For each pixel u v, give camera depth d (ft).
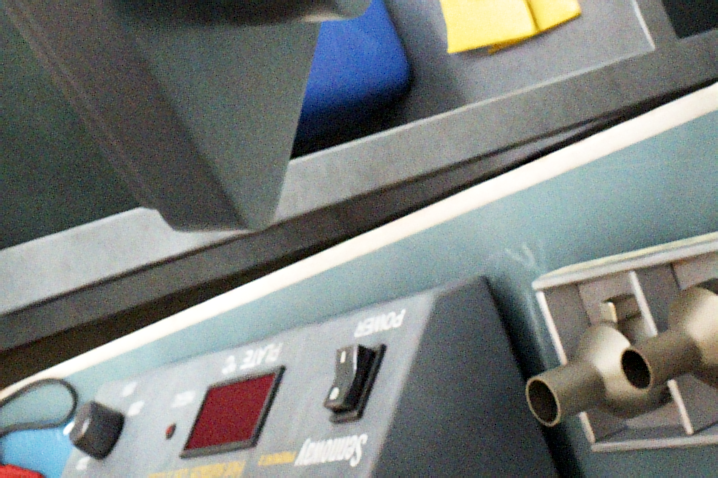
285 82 0.344
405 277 1.859
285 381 1.841
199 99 0.307
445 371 1.624
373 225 5.316
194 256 5.113
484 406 1.629
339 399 1.640
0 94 5.276
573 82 3.851
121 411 2.286
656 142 1.469
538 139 3.824
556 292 1.577
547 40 4.302
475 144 3.692
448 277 1.787
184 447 1.988
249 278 5.405
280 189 0.338
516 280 1.686
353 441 1.616
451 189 4.810
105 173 5.328
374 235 1.908
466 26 4.493
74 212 5.244
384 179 3.572
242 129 0.323
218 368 2.045
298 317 2.087
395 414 1.589
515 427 1.636
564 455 1.679
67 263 3.236
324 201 3.499
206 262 5.122
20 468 3.056
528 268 1.664
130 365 2.571
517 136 3.742
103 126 0.306
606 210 1.545
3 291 3.169
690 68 4.000
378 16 4.821
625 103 3.890
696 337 1.360
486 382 1.638
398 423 1.587
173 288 5.053
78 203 5.259
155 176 0.315
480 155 3.690
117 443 2.229
